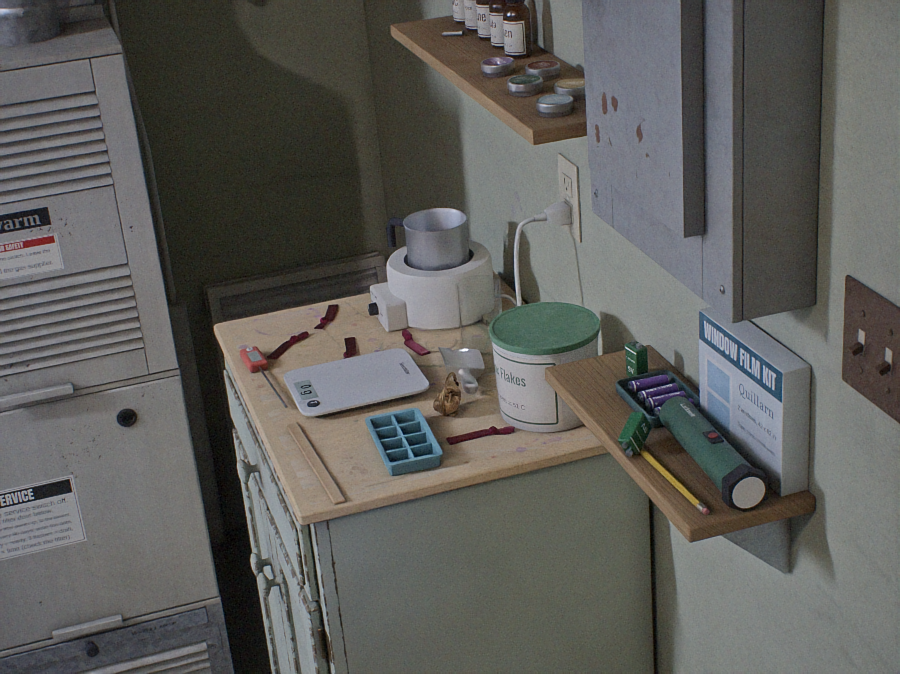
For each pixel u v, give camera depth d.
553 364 1.965
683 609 2.046
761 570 1.774
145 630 2.662
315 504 1.897
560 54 2.062
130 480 2.541
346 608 1.971
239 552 3.388
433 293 2.303
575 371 1.908
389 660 2.027
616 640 2.138
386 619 1.998
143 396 2.488
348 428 2.072
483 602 2.038
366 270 3.294
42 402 2.439
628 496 2.044
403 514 1.942
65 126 2.278
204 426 3.301
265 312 3.253
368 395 2.117
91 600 2.608
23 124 2.254
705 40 1.418
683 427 1.686
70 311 2.395
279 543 2.145
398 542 1.956
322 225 3.257
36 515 2.512
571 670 2.134
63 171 2.306
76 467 2.501
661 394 1.808
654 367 1.900
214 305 3.204
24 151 2.269
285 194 3.203
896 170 1.325
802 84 1.407
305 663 2.214
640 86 1.525
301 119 3.149
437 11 2.591
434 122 2.756
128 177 2.336
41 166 2.290
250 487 2.372
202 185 3.138
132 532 2.581
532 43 2.147
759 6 1.361
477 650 2.067
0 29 2.304
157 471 2.550
